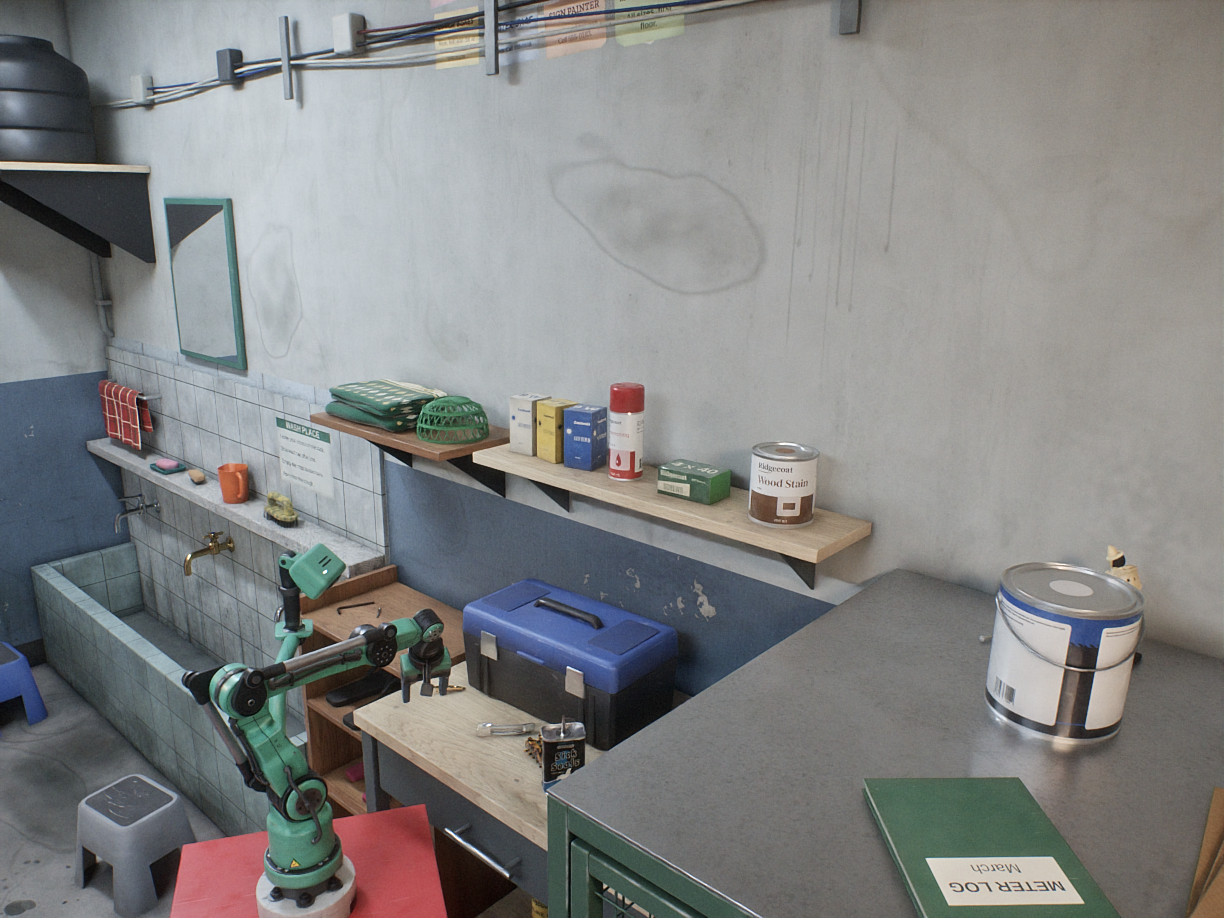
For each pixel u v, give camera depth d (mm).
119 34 3024
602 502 1937
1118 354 1226
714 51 1545
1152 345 1196
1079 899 760
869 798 909
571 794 913
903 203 1381
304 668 1269
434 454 1897
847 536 1450
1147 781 943
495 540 2206
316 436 2643
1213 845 833
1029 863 802
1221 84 1091
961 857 809
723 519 1509
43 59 2817
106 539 3768
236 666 1237
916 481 1456
